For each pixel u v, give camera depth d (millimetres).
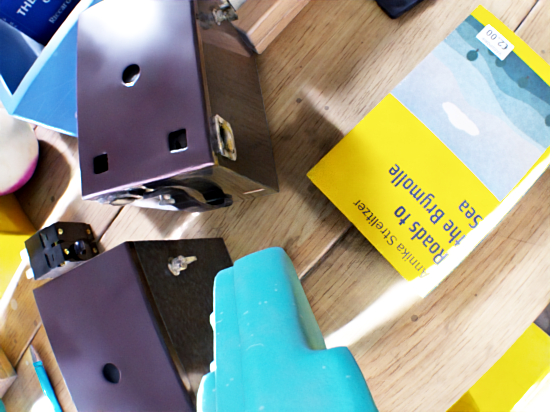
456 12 274
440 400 252
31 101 240
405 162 247
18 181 315
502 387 873
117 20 189
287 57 302
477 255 256
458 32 244
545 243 244
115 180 179
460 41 243
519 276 247
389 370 263
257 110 276
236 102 224
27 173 322
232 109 213
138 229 320
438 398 252
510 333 245
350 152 255
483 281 254
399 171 247
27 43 368
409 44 281
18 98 231
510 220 253
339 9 296
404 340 263
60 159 349
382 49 285
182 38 178
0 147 288
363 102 285
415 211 243
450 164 240
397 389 260
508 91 234
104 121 184
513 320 245
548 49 253
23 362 344
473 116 238
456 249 234
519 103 231
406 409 257
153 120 177
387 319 267
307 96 296
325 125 290
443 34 275
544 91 227
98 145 184
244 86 252
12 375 338
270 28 289
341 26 294
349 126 286
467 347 251
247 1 276
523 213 251
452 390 250
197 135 171
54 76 242
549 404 241
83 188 184
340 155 256
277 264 50
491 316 250
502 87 235
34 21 308
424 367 257
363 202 251
